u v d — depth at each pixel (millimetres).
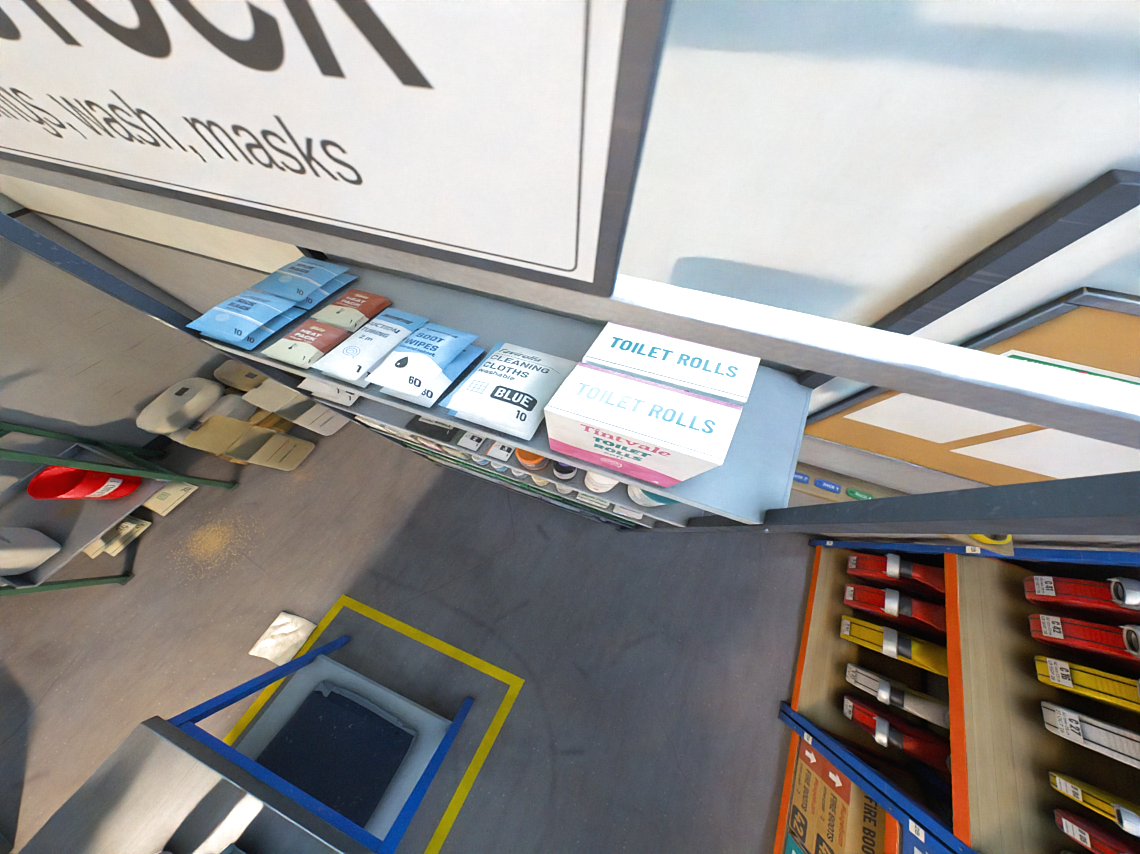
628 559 1781
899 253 407
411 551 1805
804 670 1451
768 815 1287
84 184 239
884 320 473
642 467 460
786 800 1232
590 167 106
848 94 302
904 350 141
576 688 1493
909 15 254
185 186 194
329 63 104
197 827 735
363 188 147
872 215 380
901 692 1145
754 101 327
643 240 511
